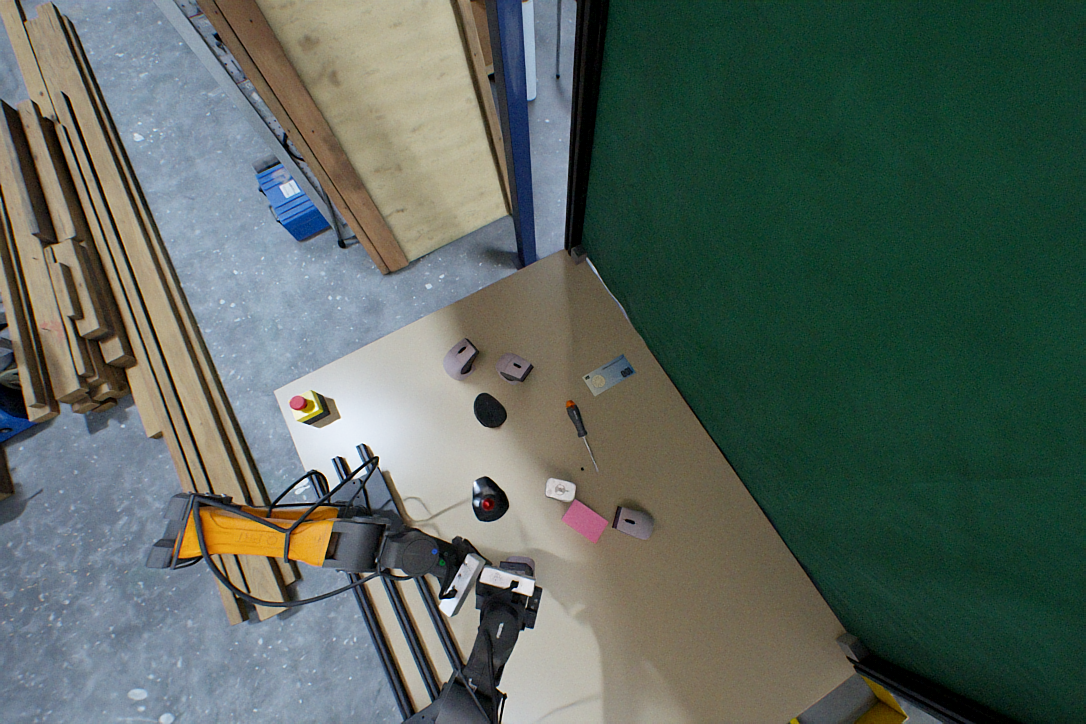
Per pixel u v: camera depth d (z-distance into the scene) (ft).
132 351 5.873
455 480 3.048
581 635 2.743
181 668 4.881
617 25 1.869
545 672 2.682
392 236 5.908
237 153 7.172
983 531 1.502
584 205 3.052
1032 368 1.118
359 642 4.945
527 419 3.179
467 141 5.551
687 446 3.107
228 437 5.566
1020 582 1.460
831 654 2.698
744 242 1.834
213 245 6.619
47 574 5.198
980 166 1.012
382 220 5.664
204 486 5.255
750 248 1.823
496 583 1.795
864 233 1.347
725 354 2.423
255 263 6.514
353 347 6.075
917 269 1.253
